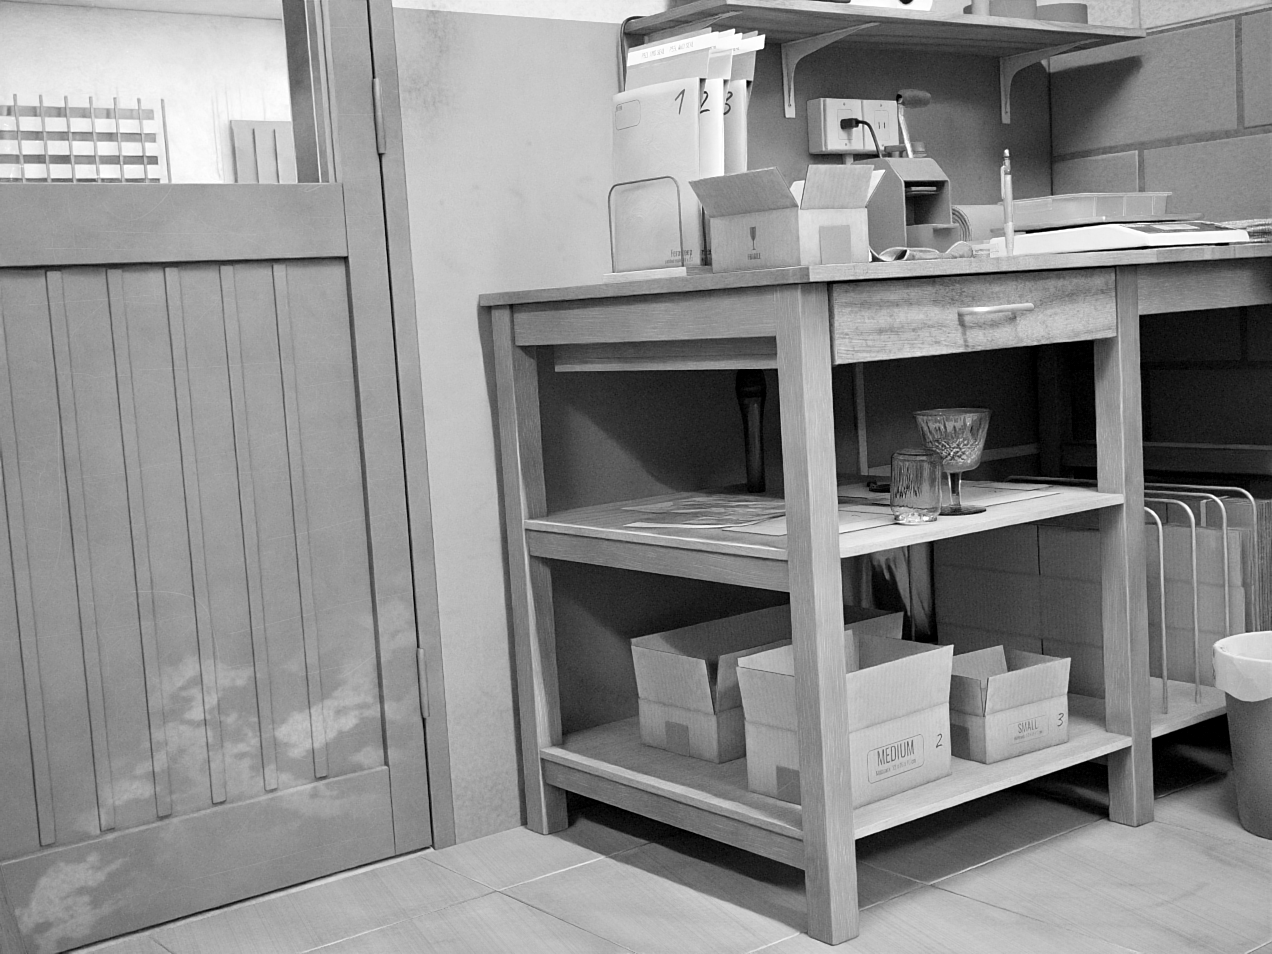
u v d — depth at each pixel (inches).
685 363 83.38
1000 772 84.90
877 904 81.71
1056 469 122.88
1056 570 100.11
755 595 108.05
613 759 91.80
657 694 92.70
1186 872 83.44
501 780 96.42
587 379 98.91
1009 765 86.04
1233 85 111.94
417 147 91.10
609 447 100.16
